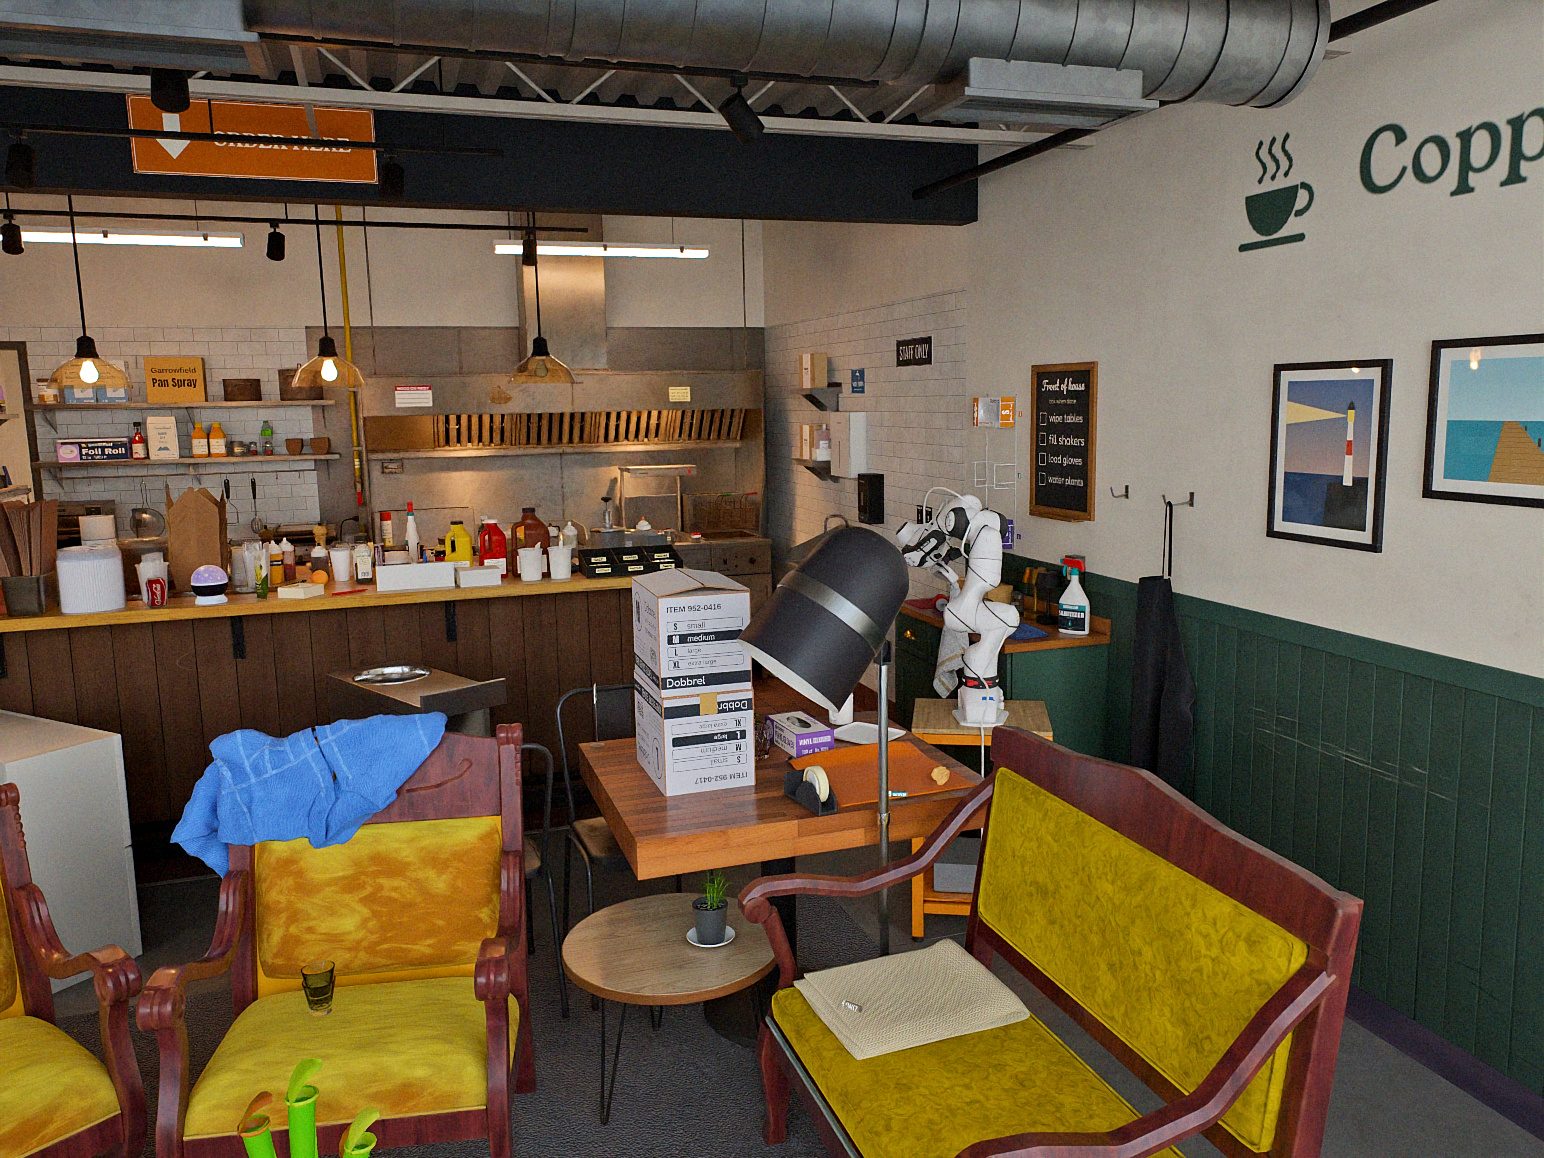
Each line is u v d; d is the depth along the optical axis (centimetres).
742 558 740.1
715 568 735.2
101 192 412.7
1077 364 446.4
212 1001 359.4
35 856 361.9
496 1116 246.2
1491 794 292.0
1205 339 379.9
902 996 265.6
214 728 473.6
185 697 468.6
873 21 204.8
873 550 272.1
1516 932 288.2
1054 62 220.3
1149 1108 298.8
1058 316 459.9
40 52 180.5
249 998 285.7
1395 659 315.4
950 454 554.2
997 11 210.6
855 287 649.7
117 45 178.4
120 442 664.5
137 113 407.5
